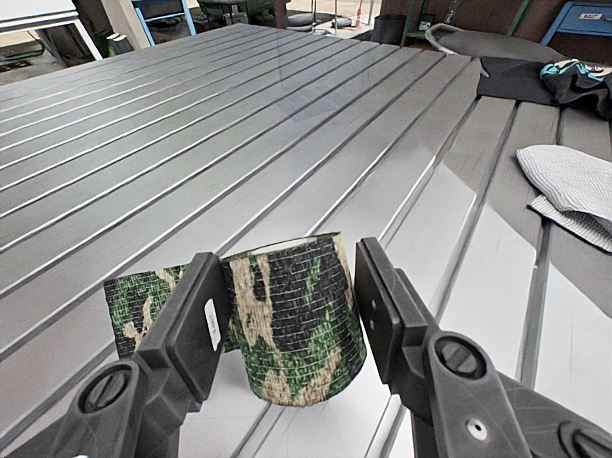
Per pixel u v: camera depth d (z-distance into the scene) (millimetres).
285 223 236
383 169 286
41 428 139
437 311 187
